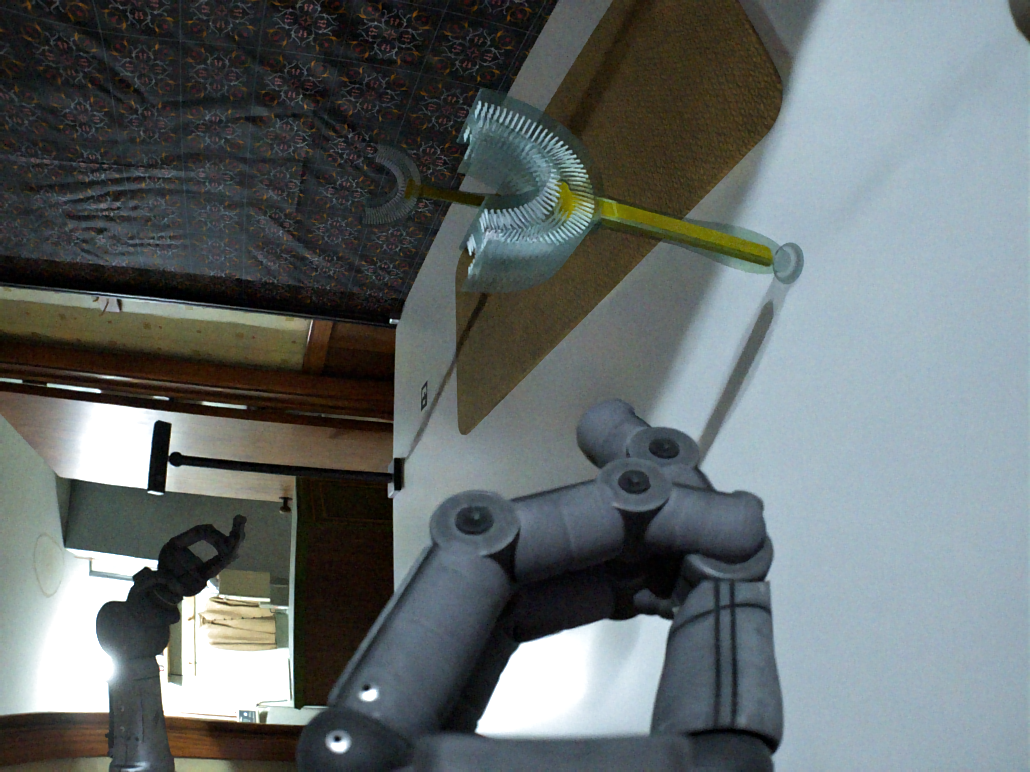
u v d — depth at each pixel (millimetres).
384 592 1815
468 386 729
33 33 532
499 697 556
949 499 184
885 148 221
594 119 484
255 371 1698
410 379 1060
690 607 74
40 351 1443
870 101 227
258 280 1074
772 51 289
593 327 465
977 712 158
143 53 582
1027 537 153
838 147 248
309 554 1707
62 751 1099
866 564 216
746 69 305
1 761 1057
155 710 474
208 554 3550
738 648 66
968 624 166
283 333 1559
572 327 494
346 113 734
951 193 190
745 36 305
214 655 4633
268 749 1290
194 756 1208
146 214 859
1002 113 168
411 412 1027
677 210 366
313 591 1737
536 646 495
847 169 243
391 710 55
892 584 202
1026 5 164
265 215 907
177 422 1754
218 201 860
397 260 1055
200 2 537
